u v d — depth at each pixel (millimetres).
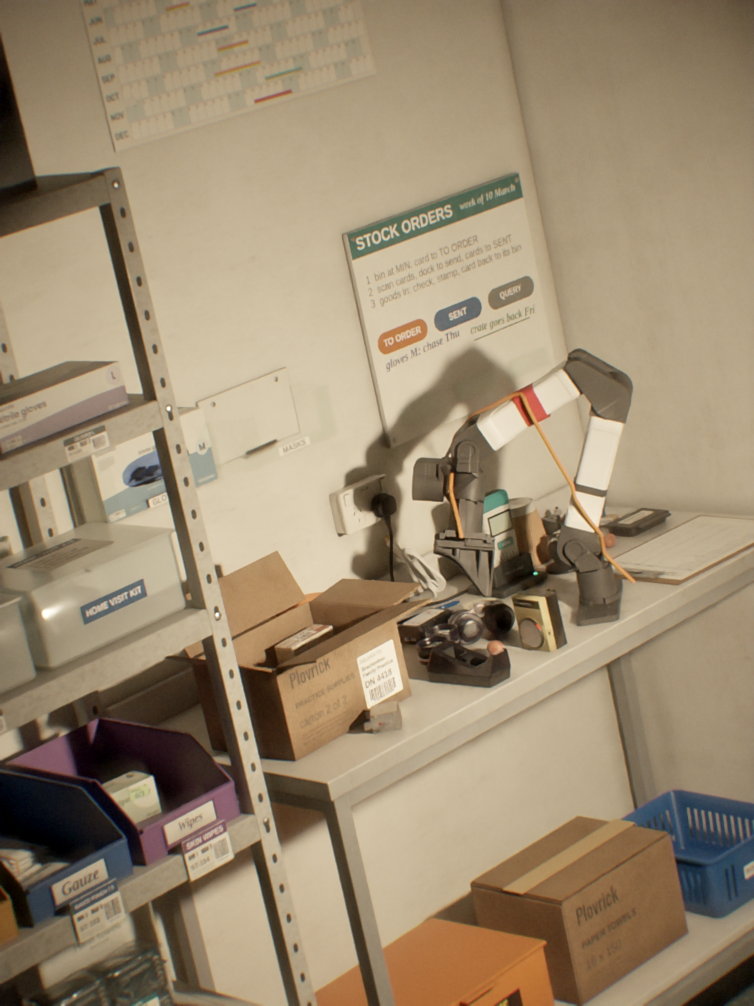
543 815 4925
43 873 3764
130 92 4155
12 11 3992
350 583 4225
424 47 4603
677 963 4504
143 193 4186
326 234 4465
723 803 4853
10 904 3595
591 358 4265
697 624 4898
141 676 4235
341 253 4491
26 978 4008
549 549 4597
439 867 4738
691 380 4705
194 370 4279
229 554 4352
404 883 4678
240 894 4408
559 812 4955
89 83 4100
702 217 4560
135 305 3664
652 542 4637
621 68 4578
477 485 4311
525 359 4804
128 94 4153
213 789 3842
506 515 4532
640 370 4785
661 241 4645
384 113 4544
